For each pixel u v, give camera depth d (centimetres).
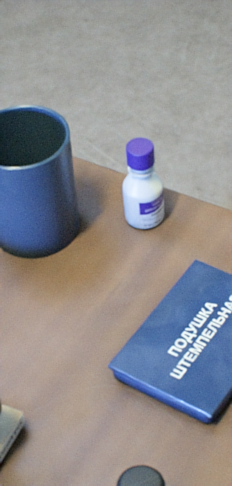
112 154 213.2
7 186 87.3
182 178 207.5
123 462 79.1
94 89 226.9
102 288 90.4
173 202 96.5
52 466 79.2
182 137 215.3
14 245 92.4
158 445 79.9
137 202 92.2
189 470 78.3
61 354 86.1
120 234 94.4
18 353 86.4
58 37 239.8
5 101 226.2
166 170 209.3
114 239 94.0
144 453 79.5
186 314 85.9
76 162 100.8
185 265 91.5
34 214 89.4
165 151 212.9
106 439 80.5
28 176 86.4
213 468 78.3
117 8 245.8
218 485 77.3
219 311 85.9
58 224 91.3
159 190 92.3
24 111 91.1
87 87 227.5
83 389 83.7
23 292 90.6
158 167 210.0
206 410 79.7
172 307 86.4
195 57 232.0
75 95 226.0
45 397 83.4
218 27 238.7
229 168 208.6
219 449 79.3
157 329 85.1
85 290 90.4
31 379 84.6
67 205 91.0
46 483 78.3
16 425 80.0
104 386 83.8
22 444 80.7
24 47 238.2
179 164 210.2
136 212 93.1
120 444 80.2
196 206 96.0
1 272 92.3
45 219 90.2
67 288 90.6
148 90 225.6
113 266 91.9
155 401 82.5
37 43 238.9
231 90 224.0
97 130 218.2
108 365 83.1
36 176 86.6
